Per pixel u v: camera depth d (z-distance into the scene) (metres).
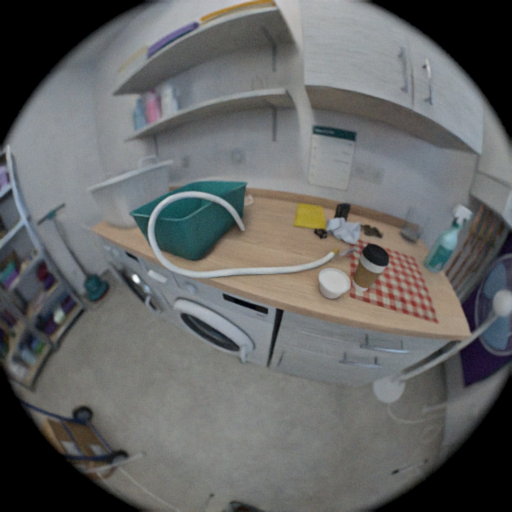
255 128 0.625
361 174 0.573
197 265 0.408
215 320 0.551
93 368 0.673
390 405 0.541
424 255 0.433
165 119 0.510
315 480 0.246
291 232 0.536
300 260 0.421
